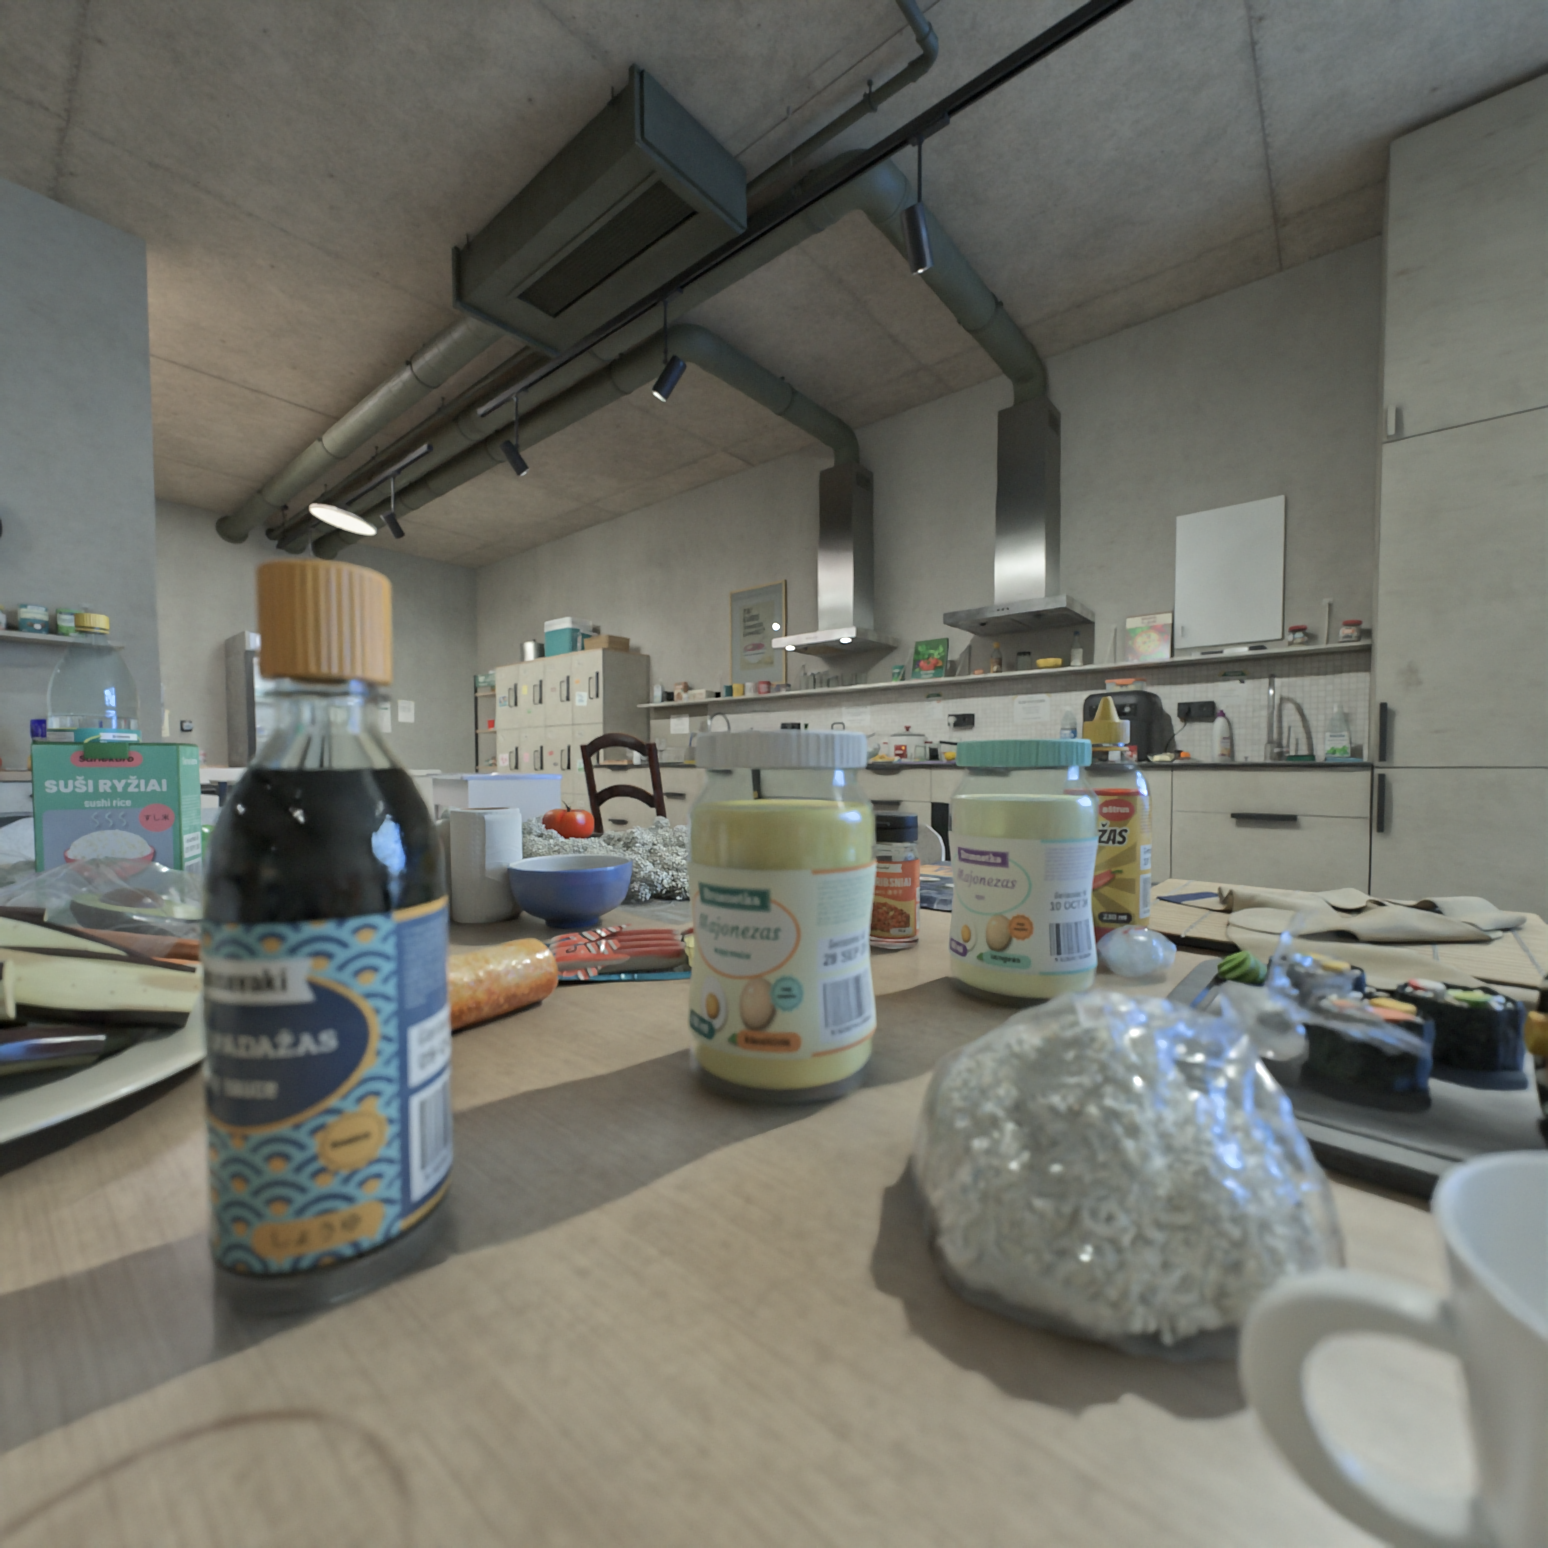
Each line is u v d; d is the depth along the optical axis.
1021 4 1.912
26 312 2.519
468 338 3.098
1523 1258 0.118
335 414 4.139
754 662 4.909
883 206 2.369
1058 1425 0.143
